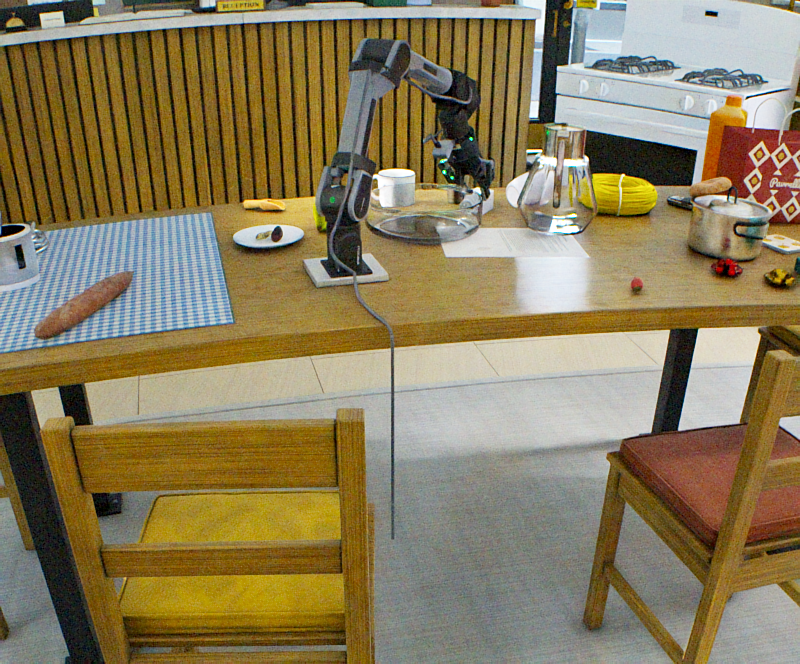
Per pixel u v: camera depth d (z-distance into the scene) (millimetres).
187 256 1719
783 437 1728
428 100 3507
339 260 1539
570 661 1935
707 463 1633
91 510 1134
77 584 1726
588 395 2910
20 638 1986
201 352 1388
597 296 1547
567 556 2225
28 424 1475
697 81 3009
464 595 2104
